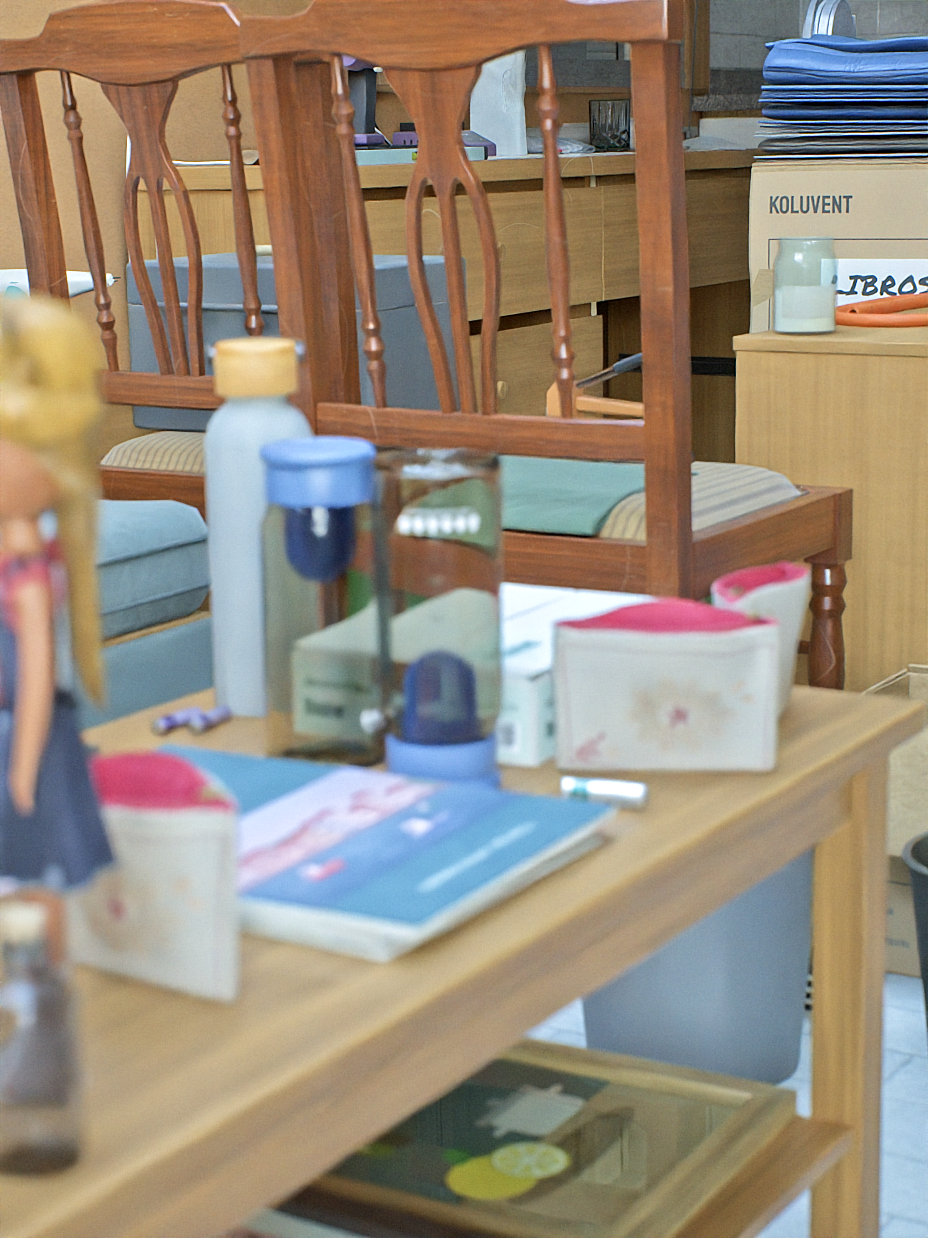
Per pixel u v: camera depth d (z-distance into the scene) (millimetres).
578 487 2286
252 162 3766
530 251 3920
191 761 1416
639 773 1436
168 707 1625
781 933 1959
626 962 1302
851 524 2480
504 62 4115
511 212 3856
